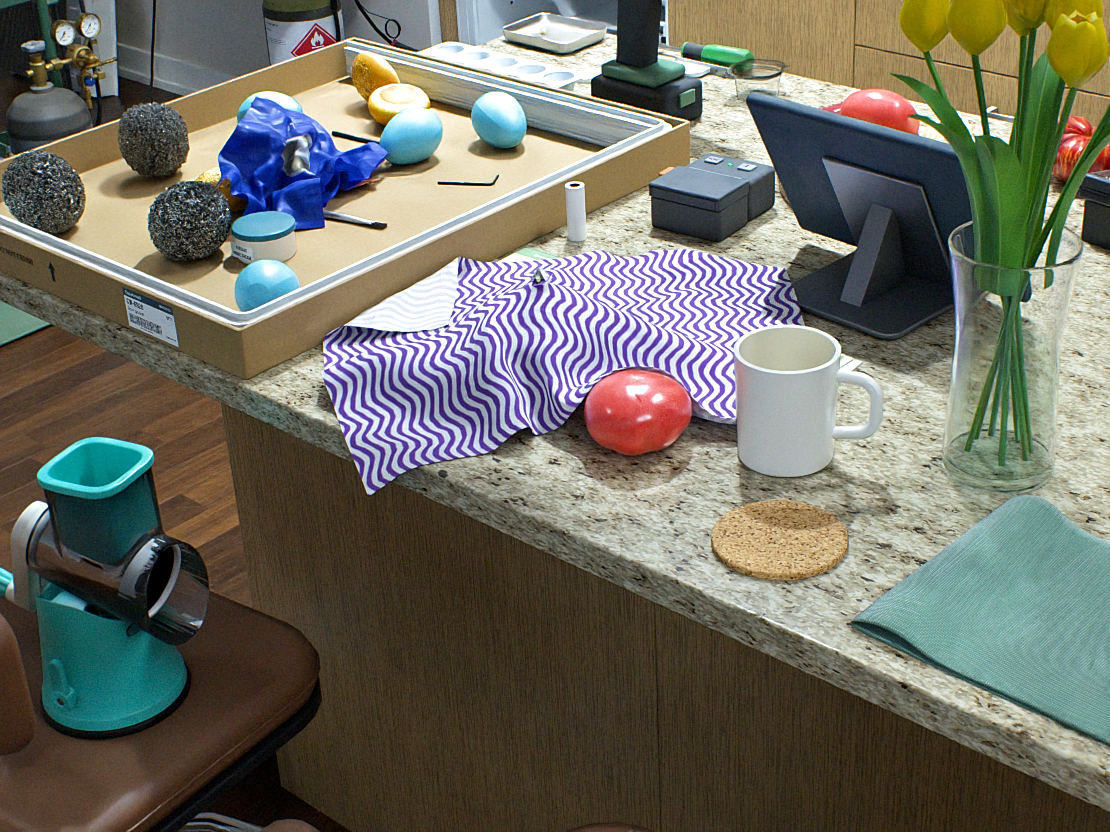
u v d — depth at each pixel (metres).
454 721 2.135
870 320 1.618
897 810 1.675
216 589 2.939
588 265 1.751
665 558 1.317
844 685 1.216
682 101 2.071
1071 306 1.640
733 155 2.008
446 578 2.027
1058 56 1.135
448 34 4.363
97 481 1.570
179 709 1.626
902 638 1.216
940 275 1.664
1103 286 1.673
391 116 2.093
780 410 1.372
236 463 2.241
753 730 1.770
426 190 1.952
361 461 1.476
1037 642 1.200
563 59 2.332
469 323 1.544
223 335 1.588
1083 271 1.703
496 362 1.484
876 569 1.291
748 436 1.401
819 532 1.325
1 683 1.392
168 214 1.776
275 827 1.152
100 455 1.557
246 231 1.792
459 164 2.014
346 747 2.337
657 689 1.850
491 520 1.414
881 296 1.660
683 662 1.802
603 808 1.997
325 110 2.194
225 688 1.650
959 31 1.181
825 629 1.231
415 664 2.143
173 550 1.576
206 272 1.792
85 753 1.579
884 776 1.669
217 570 2.988
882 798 1.682
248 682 1.656
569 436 1.479
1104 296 1.655
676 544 1.332
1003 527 1.296
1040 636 1.206
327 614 2.236
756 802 1.811
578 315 1.529
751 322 1.628
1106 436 1.437
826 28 3.598
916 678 1.180
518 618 1.964
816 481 1.399
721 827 1.866
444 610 2.056
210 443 3.361
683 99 2.071
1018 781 1.557
